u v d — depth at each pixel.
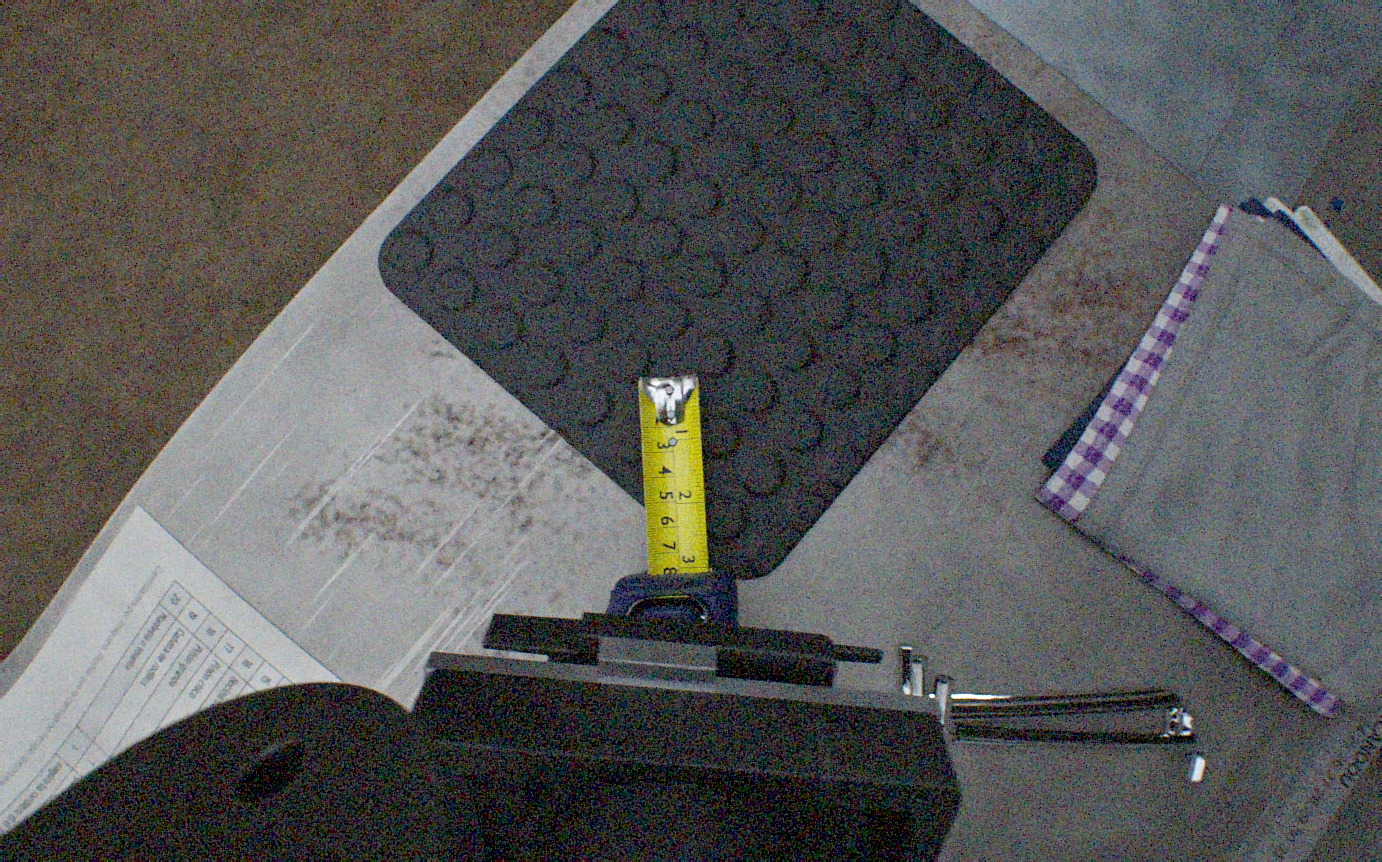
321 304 0.338
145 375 1.178
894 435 0.342
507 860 0.061
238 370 0.333
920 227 0.348
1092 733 0.315
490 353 0.335
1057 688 0.334
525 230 0.341
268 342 0.335
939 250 0.348
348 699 0.069
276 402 0.333
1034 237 0.350
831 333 0.342
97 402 1.170
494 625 0.170
